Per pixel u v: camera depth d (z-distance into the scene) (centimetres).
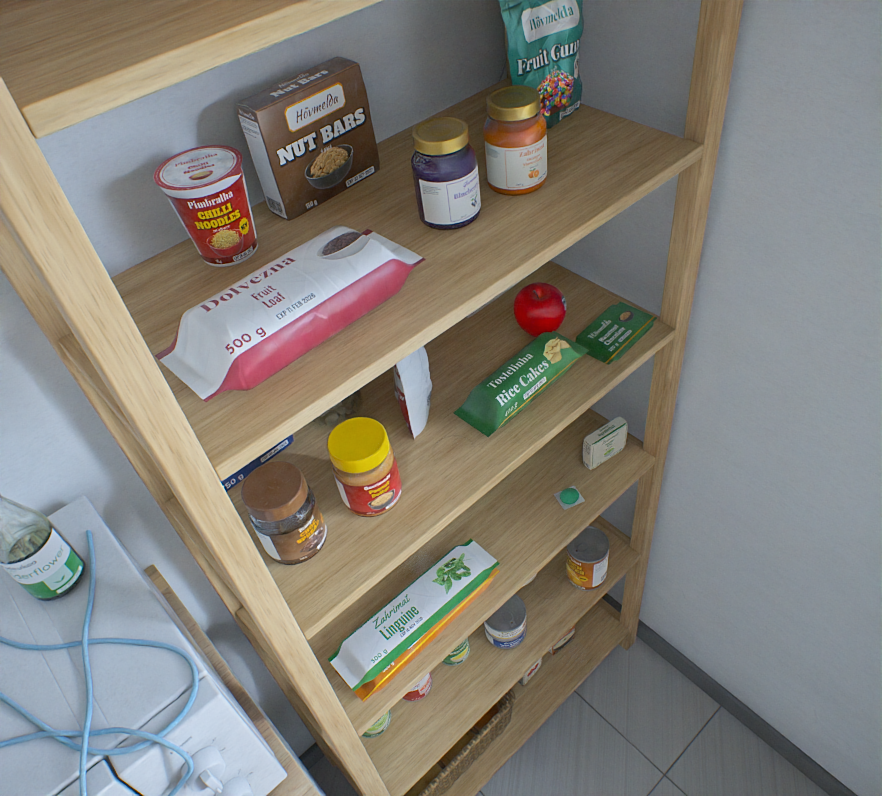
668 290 108.2
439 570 115.1
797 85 84.0
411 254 74.9
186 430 57.0
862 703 138.3
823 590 129.0
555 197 85.0
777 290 101.5
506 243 79.6
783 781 166.5
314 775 177.6
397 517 92.5
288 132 81.1
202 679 74.2
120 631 78.6
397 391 98.7
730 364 115.9
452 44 101.8
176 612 110.2
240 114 79.9
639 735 176.4
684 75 94.1
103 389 72.5
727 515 137.9
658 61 95.8
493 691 140.2
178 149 83.0
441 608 110.7
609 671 187.8
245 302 66.4
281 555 87.2
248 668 142.4
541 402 103.7
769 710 165.6
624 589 172.5
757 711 169.9
